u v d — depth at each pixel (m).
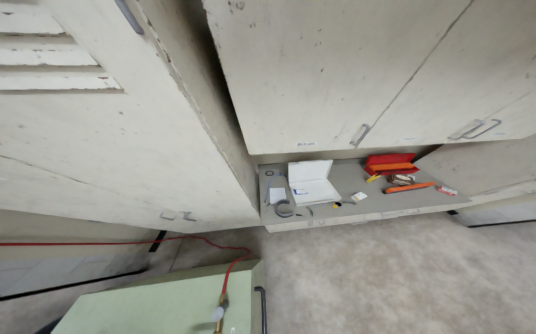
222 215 0.856
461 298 1.030
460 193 0.945
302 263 1.213
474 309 0.982
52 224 0.712
